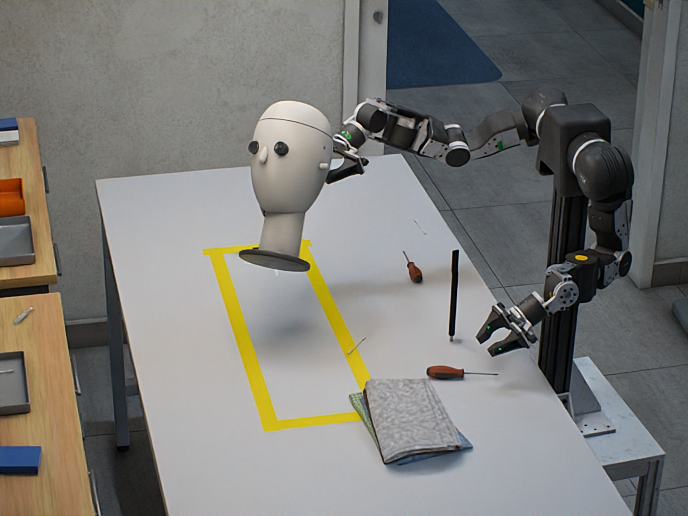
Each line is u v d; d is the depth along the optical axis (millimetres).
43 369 3035
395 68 6932
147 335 3247
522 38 7330
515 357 3192
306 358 3177
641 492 3546
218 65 4450
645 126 4969
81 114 4419
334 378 3111
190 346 3211
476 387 3088
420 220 3747
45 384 2987
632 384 4620
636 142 5465
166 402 3021
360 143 3306
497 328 3158
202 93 4479
